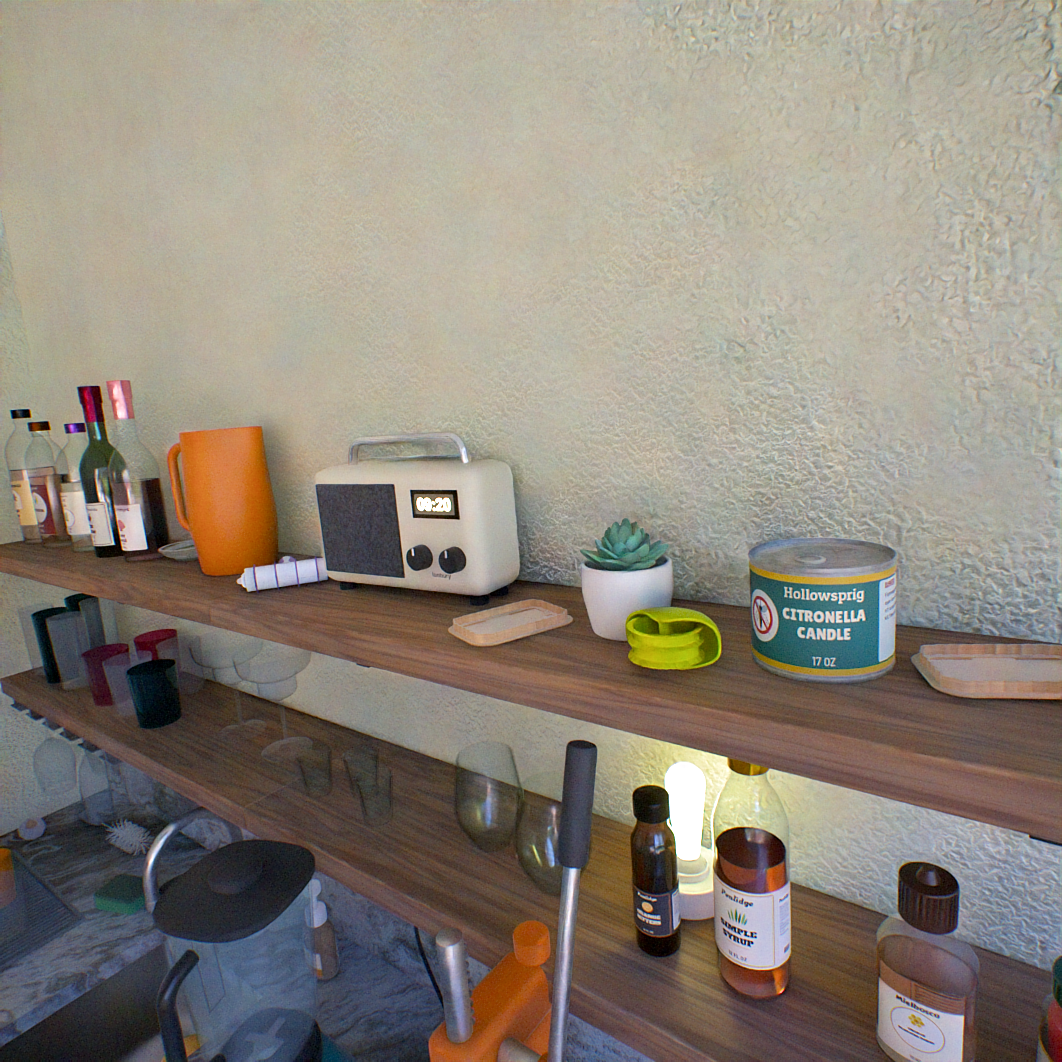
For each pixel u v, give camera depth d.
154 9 1.098
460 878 0.762
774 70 0.586
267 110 0.982
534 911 0.704
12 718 1.668
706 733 0.483
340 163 0.916
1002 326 0.526
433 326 0.872
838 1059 0.527
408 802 0.918
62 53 1.299
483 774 0.977
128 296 1.325
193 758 1.088
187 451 0.989
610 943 0.656
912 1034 0.501
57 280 1.498
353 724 1.146
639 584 0.599
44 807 1.731
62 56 1.301
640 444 0.729
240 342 1.131
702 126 0.630
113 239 1.317
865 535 0.613
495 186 0.776
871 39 0.541
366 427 0.985
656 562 0.657
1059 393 0.513
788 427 0.635
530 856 0.790
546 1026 0.651
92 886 1.446
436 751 1.030
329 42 0.886
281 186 0.996
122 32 1.165
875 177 0.557
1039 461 0.528
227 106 1.035
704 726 0.483
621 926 0.675
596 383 0.747
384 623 0.728
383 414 0.959
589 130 0.696
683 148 0.644
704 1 0.609
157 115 1.150
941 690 0.470
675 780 0.679
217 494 0.989
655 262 0.681
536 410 0.801
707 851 0.733
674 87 0.638
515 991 0.611
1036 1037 0.531
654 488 0.729
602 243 0.711
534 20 0.709
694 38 0.619
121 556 1.248
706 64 0.618
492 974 0.631
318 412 1.044
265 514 1.031
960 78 0.513
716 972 0.614
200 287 1.171
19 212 1.548
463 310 0.838
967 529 0.565
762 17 0.584
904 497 0.589
